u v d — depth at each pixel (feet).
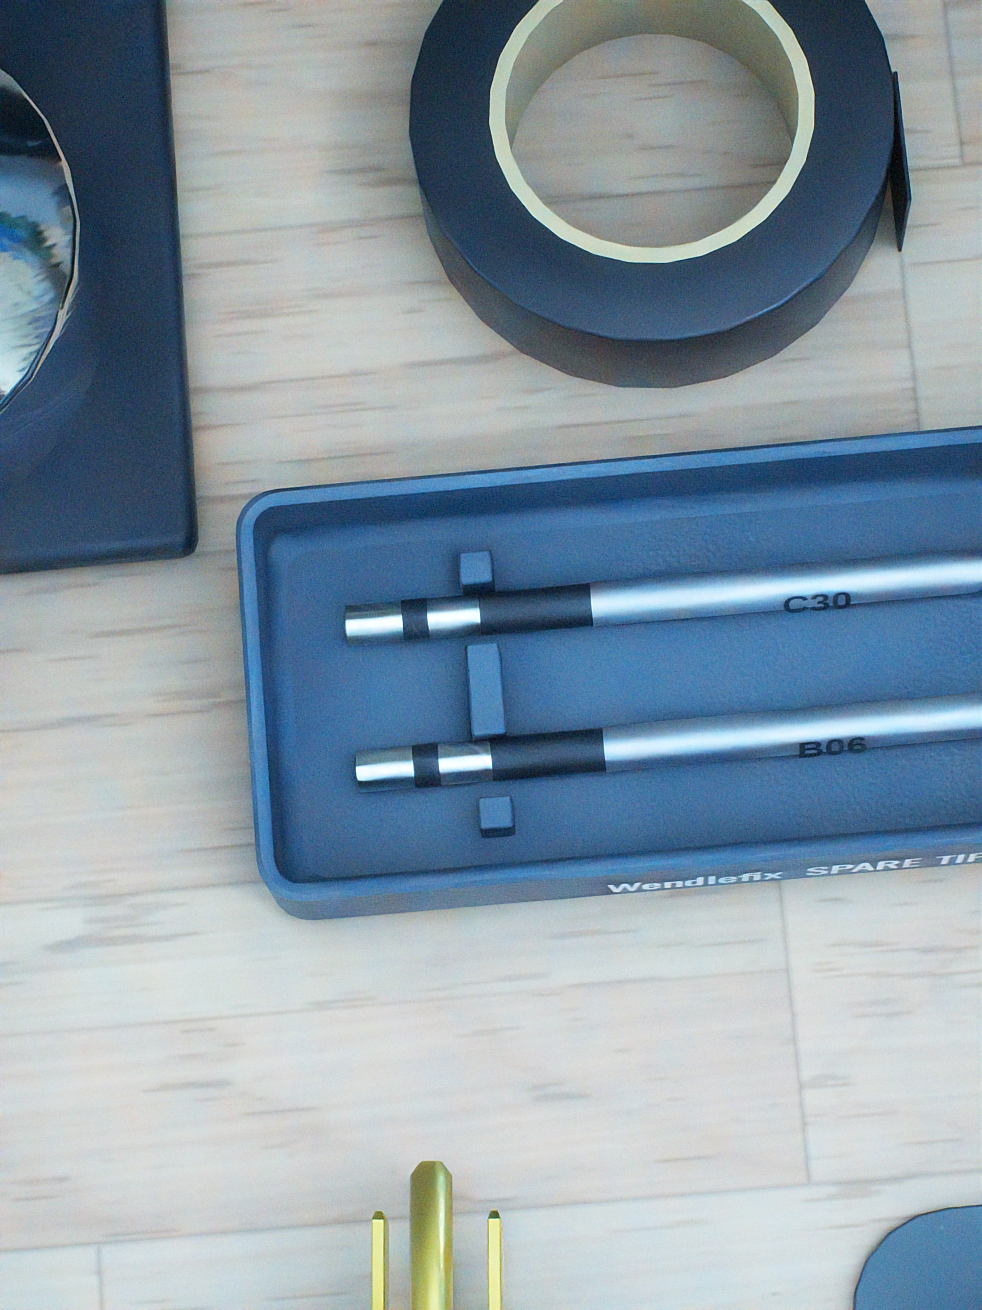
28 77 1.407
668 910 1.342
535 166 1.416
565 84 1.423
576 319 1.338
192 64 1.433
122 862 1.357
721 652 1.352
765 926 1.339
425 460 1.389
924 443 1.327
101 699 1.373
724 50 1.422
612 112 1.420
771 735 1.327
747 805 1.337
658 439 1.386
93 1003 1.345
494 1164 1.323
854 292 1.397
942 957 1.333
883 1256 1.302
